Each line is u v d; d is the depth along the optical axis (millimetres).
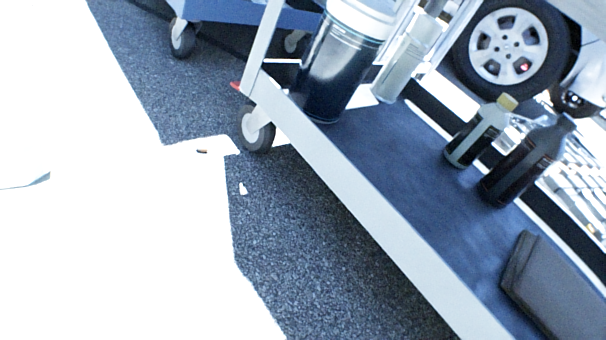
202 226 450
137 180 459
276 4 417
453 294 324
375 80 710
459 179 587
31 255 326
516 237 524
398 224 357
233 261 430
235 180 538
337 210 586
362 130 570
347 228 563
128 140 506
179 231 429
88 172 434
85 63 596
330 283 467
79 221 379
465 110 1389
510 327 363
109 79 592
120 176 452
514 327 365
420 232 427
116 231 392
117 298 337
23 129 434
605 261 538
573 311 402
